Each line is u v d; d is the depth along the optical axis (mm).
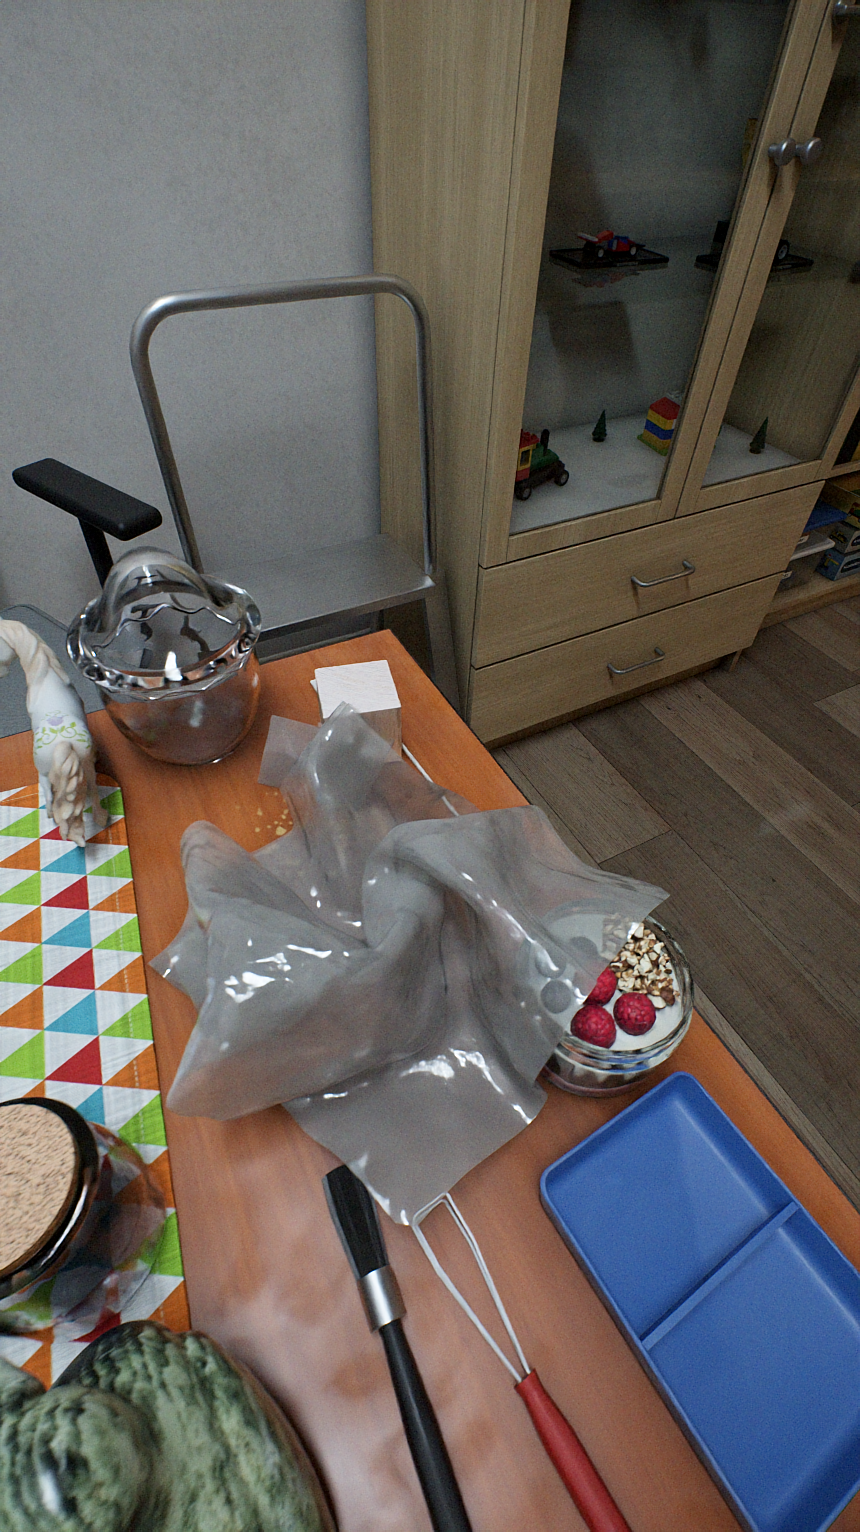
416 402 1122
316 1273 282
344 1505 238
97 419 1080
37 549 1164
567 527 1130
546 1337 271
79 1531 158
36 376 1008
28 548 1156
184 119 903
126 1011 351
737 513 1313
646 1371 260
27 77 816
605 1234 291
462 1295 279
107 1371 200
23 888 399
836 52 826
